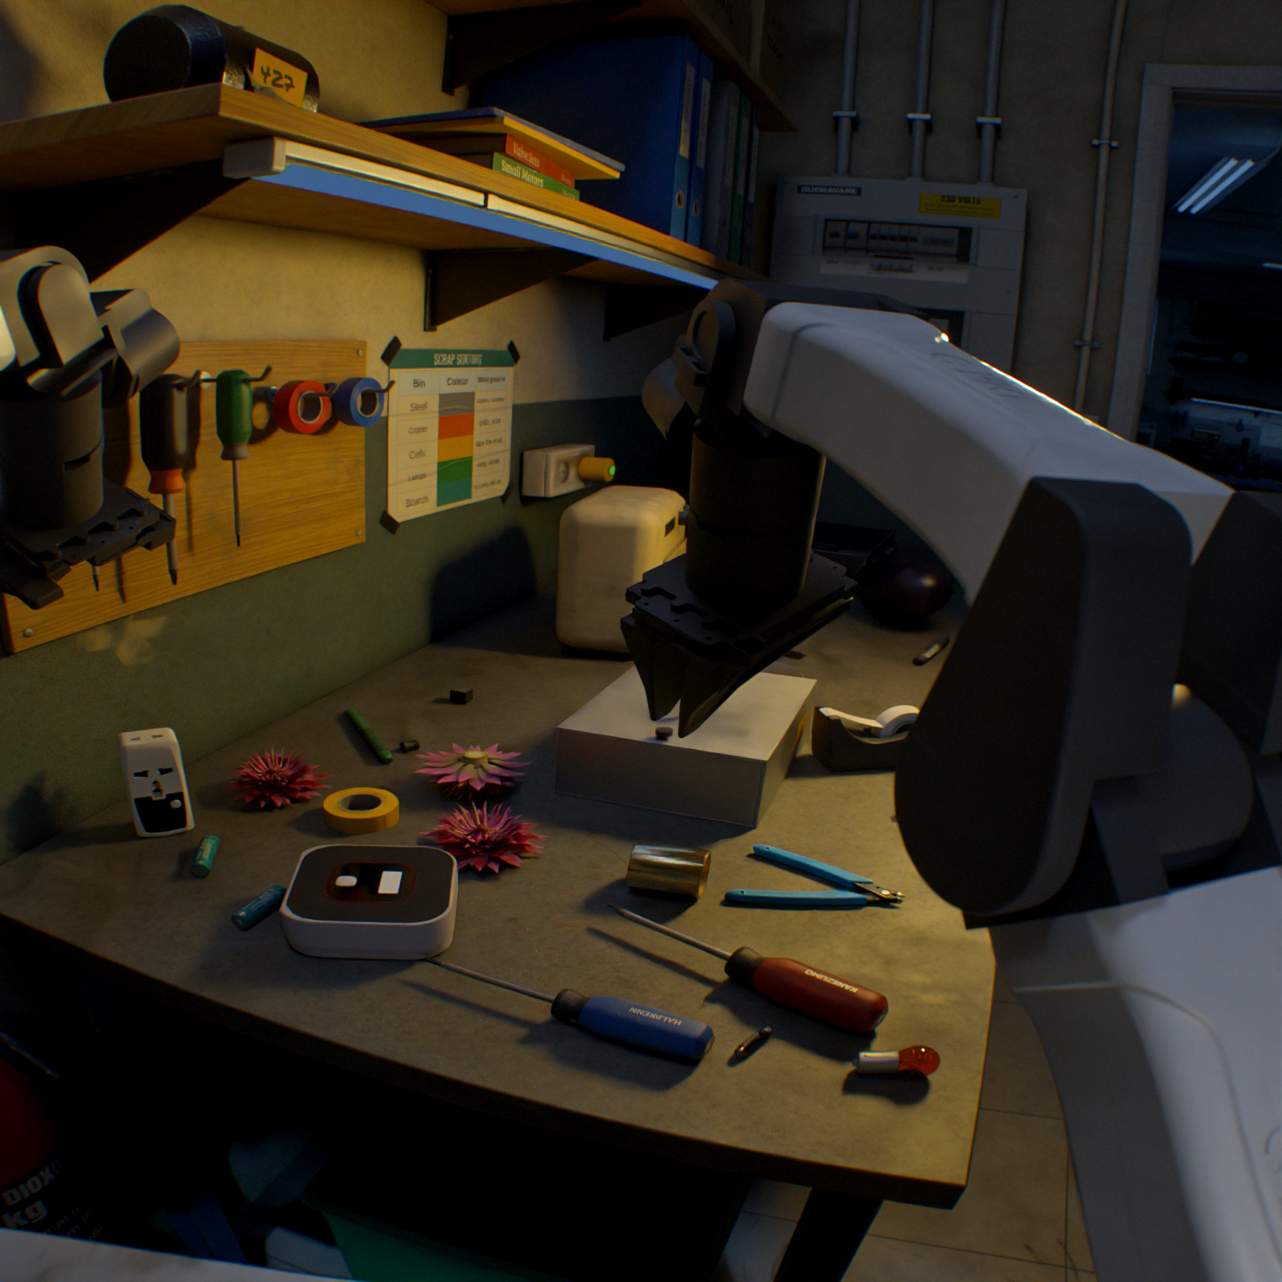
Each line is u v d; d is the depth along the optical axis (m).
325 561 0.993
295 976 0.559
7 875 0.628
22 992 0.670
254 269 0.772
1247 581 0.213
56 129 0.400
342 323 0.915
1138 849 0.197
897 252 1.695
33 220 0.539
